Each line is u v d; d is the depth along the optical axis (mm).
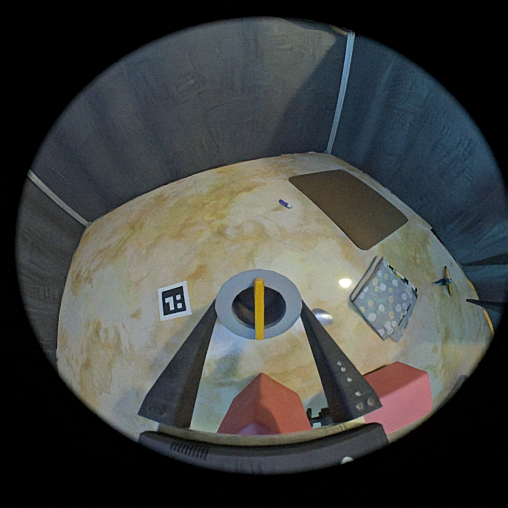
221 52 151
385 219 329
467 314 137
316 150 628
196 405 119
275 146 538
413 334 160
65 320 157
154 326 197
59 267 218
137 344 172
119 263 278
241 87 280
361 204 364
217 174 493
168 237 320
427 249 267
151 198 441
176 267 271
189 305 225
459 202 192
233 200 387
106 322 186
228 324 117
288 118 436
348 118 409
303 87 315
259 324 109
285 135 509
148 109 228
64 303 186
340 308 214
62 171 182
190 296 236
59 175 179
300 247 289
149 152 356
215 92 274
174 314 214
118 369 131
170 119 289
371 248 280
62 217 260
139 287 242
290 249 288
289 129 486
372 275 229
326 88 324
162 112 257
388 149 344
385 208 357
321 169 497
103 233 354
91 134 176
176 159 422
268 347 185
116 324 188
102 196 373
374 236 295
